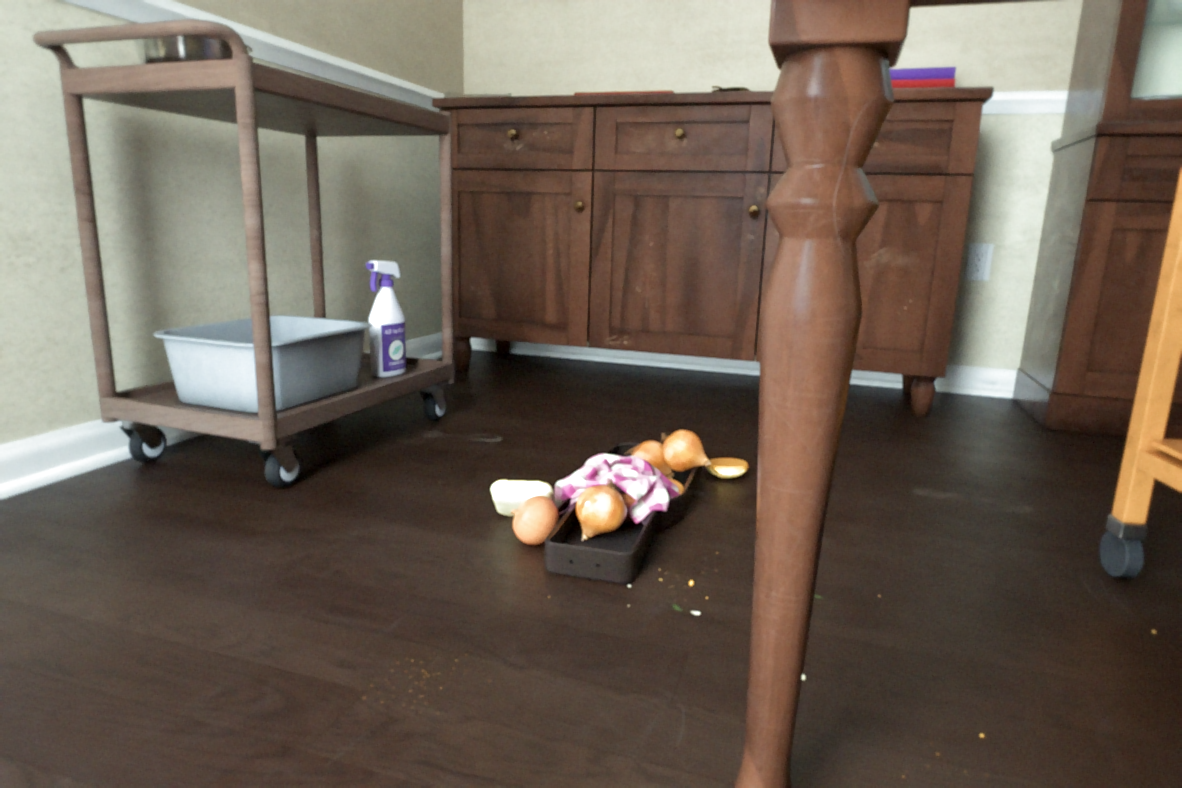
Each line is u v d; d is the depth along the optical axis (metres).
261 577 1.039
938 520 1.326
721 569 1.109
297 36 1.893
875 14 0.462
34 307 1.333
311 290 2.041
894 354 2.022
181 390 1.449
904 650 0.909
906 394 2.354
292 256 1.956
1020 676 0.863
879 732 0.759
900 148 1.922
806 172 0.509
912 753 0.729
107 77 1.245
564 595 1.017
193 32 1.104
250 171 1.190
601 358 2.752
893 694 0.822
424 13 2.435
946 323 1.966
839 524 1.294
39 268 1.335
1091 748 0.744
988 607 1.021
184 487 1.366
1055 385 1.949
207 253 1.690
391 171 2.346
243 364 1.371
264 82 1.192
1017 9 2.161
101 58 1.406
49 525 1.184
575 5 2.546
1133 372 1.889
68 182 1.370
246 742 0.714
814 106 0.489
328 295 2.112
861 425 1.959
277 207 1.886
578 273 2.252
